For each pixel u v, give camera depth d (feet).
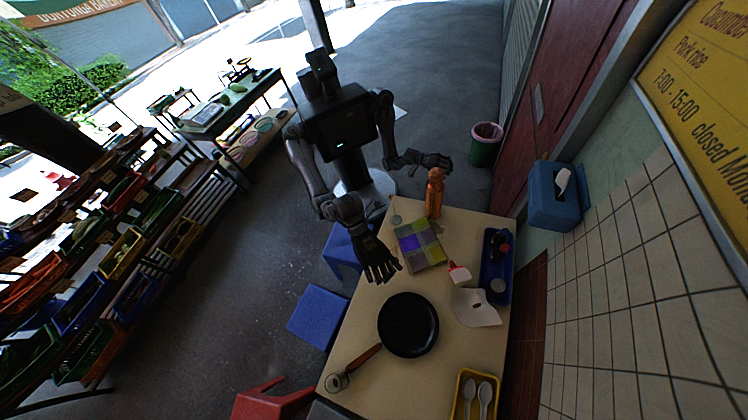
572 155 1.937
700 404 0.591
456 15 15.827
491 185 6.231
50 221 4.223
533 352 1.862
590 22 1.652
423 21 15.881
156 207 5.494
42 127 4.309
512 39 7.576
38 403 3.511
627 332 0.947
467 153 7.081
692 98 0.805
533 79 3.587
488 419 1.883
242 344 4.835
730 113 0.666
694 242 0.725
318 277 5.518
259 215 7.039
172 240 6.001
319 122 3.299
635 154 1.154
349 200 1.947
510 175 4.048
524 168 3.201
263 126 8.870
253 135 8.494
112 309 4.974
